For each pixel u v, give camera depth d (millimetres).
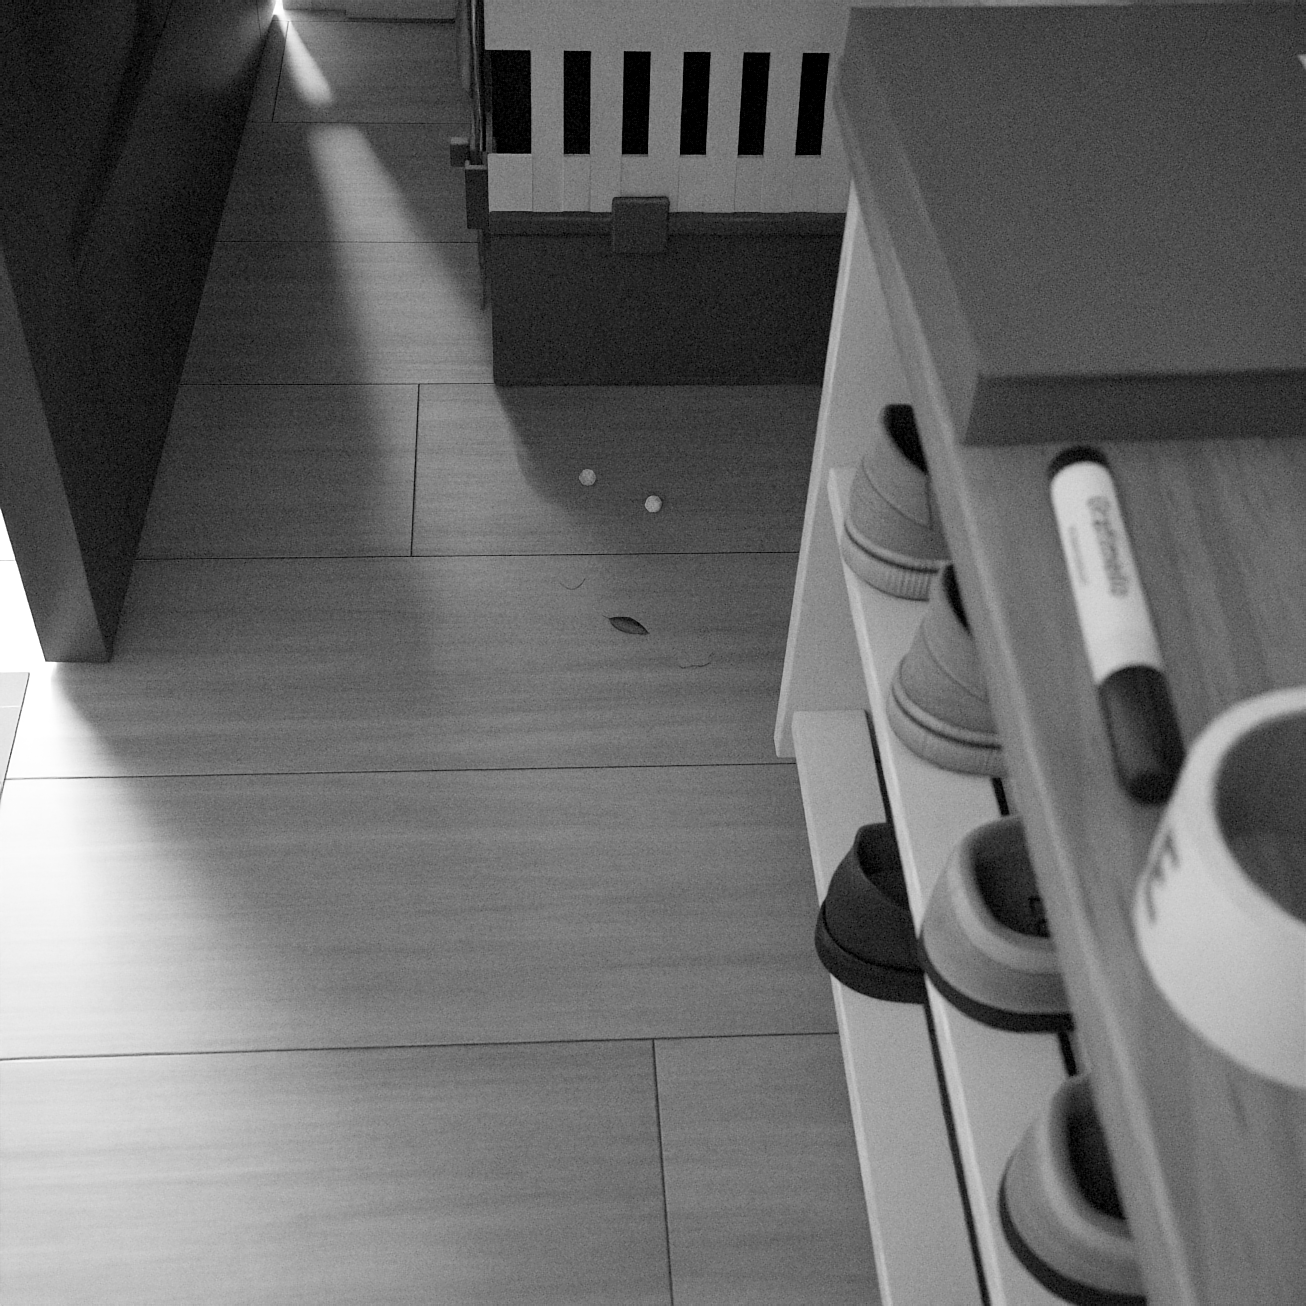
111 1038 943
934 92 697
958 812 769
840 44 1187
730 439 1313
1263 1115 429
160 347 1255
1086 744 510
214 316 1393
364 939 993
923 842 757
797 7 1172
